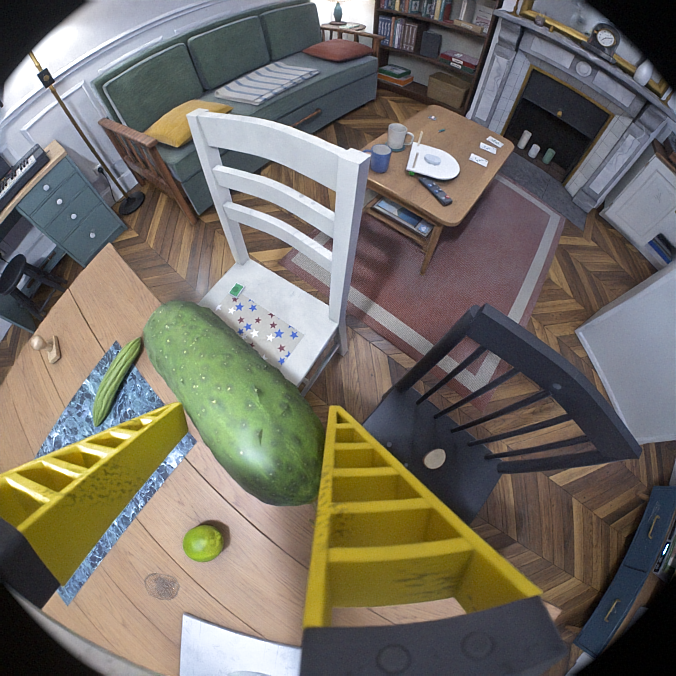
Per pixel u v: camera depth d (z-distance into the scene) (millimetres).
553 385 365
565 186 1685
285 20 1322
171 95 1212
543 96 1298
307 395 1188
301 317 813
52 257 1368
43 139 932
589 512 939
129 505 374
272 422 99
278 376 124
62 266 1478
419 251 1429
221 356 116
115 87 936
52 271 1469
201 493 391
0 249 1035
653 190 1084
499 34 1028
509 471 606
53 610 261
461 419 1140
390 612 321
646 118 786
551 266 1417
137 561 338
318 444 104
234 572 345
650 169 1011
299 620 317
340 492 72
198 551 311
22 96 654
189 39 1050
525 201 1596
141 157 1332
